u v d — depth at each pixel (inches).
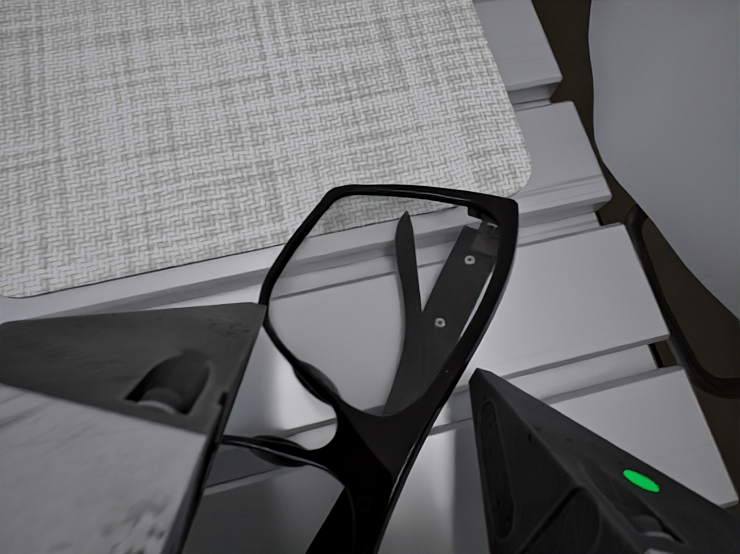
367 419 4.20
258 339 5.69
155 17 6.84
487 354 5.78
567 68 15.98
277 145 6.36
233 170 6.23
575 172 6.55
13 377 2.18
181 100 6.48
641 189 6.28
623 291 6.09
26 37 6.64
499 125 6.62
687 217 5.88
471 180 6.36
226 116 6.45
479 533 5.22
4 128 6.23
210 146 6.31
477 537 5.21
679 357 11.64
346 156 6.37
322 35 6.90
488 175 6.39
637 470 3.52
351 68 6.77
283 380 5.57
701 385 11.45
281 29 6.89
